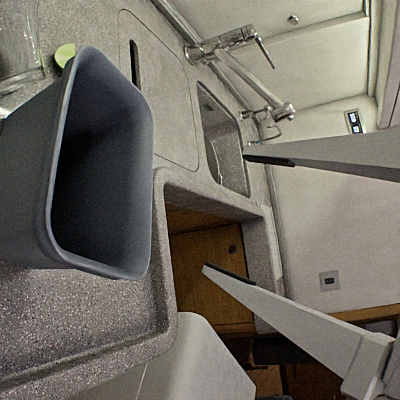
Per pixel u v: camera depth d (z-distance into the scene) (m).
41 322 0.355
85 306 0.424
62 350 0.372
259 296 0.157
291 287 1.554
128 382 0.724
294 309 0.141
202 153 0.917
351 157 0.143
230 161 1.353
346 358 0.118
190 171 0.820
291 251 1.576
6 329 0.312
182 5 0.884
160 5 0.827
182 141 0.813
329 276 1.483
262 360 2.795
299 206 1.585
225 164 1.360
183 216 1.129
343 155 0.147
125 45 0.650
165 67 0.809
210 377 0.790
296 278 1.549
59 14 0.476
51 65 0.446
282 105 0.877
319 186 1.555
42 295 0.366
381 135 0.135
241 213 1.130
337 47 1.120
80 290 0.423
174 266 1.460
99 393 0.728
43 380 0.305
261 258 1.289
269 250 1.281
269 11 0.942
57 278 0.392
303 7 0.929
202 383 0.747
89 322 0.424
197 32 1.013
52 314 0.372
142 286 0.549
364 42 1.091
